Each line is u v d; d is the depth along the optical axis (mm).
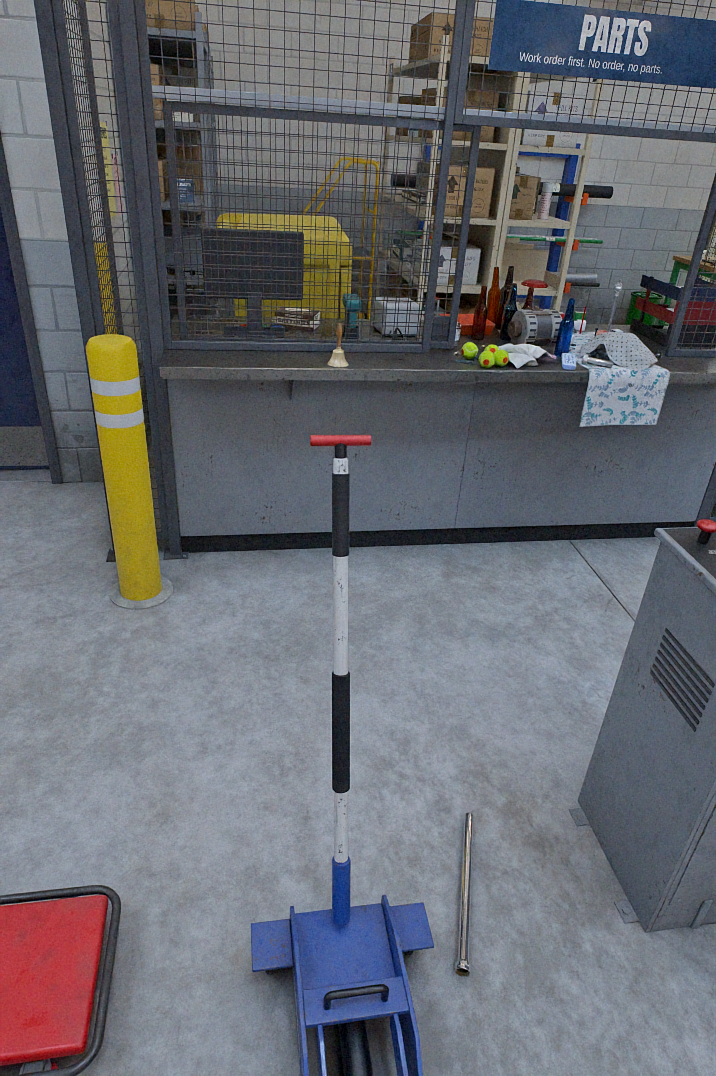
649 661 1754
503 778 2227
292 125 6375
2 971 1535
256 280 2739
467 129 2581
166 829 1995
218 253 2750
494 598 3095
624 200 7189
